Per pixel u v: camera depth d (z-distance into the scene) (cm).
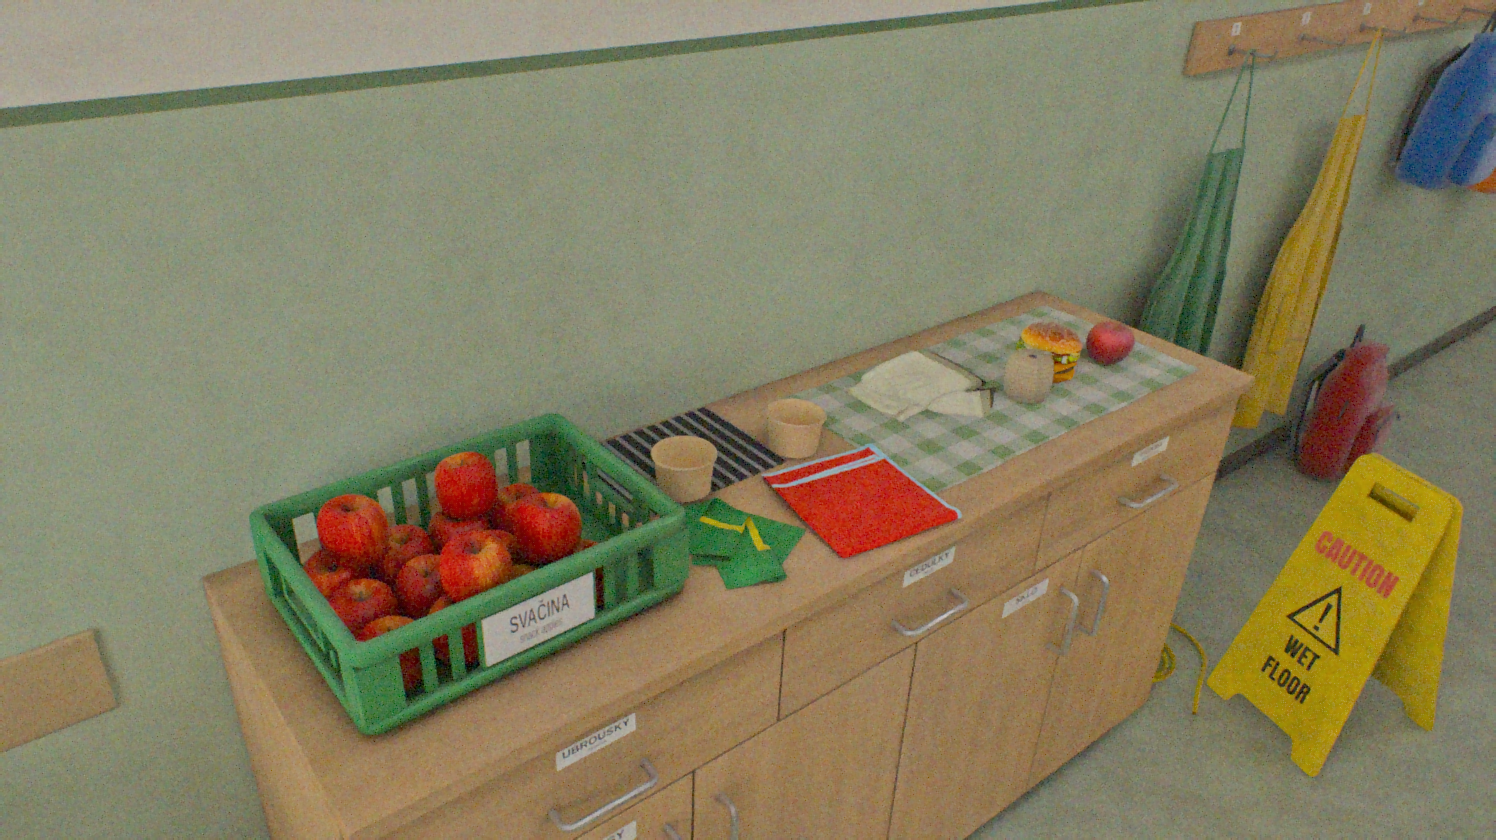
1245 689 235.3
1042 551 166.8
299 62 112.1
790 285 172.1
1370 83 275.7
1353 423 311.1
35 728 123.2
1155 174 228.3
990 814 197.8
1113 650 202.8
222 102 109.1
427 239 129.3
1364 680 213.1
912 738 165.1
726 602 128.4
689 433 161.9
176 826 141.3
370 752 106.2
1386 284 344.1
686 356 164.1
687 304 159.9
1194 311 249.0
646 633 123.0
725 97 148.6
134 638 126.9
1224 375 187.4
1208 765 223.2
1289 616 227.5
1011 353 191.1
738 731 134.0
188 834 143.0
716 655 121.9
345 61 115.0
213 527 127.3
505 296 139.4
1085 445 164.3
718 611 126.9
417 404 137.8
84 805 131.7
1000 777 193.5
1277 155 259.9
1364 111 280.4
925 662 157.6
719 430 163.1
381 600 114.4
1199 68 217.9
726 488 149.9
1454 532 205.1
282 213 117.3
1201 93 226.5
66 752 127.4
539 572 112.7
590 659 118.9
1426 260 358.4
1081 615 186.5
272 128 113.1
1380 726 235.2
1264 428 329.2
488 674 113.0
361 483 126.8
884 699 154.3
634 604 123.6
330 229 121.4
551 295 143.9
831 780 154.3
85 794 131.2
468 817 109.3
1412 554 206.6
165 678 131.5
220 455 124.2
